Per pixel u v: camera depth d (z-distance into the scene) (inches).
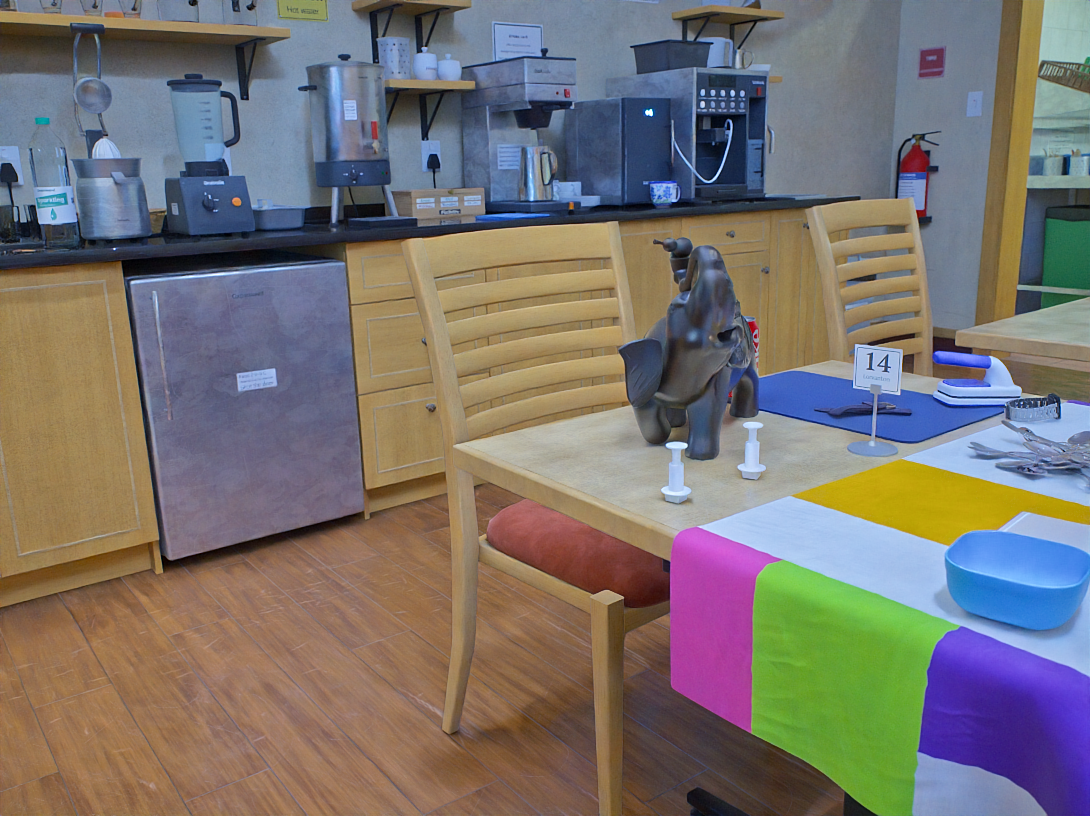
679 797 65.68
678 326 44.30
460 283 120.03
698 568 35.80
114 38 112.89
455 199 131.79
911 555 34.38
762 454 46.62
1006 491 40.51
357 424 114.60
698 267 43.69
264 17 123.53
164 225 120.23
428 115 139.96
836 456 45.98
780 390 58.60
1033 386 175.91
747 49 175.73
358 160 117.99
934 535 36.10
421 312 65.07
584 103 144.40
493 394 69.27
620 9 156.95
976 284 197.09
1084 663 26.68
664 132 142.68
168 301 98.84
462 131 143.79
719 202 151.86
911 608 30.28
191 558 108.84
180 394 101.34
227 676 83.17
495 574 102.21
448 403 65.18
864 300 182.21
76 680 83.24
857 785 30.89
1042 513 37.95
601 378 136.98
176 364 100.51
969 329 77.99
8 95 108.42
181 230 105.11
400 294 115.30
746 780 67.26
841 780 31.65
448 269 66.69
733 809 61.27
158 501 102.92
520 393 128.86
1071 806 24.92
